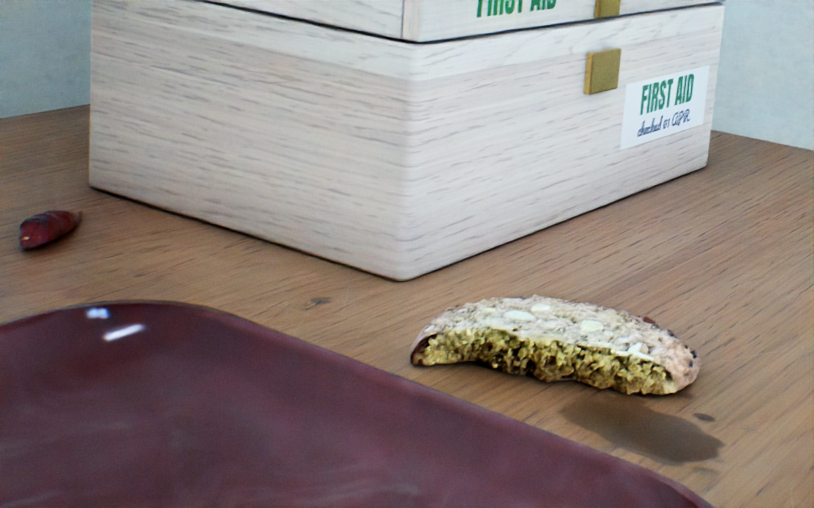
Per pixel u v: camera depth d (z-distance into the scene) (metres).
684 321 0.458
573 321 0.410
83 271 0.446
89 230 0.487
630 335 0.402
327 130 0.472
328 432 0.333
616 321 0.416
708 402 0.394
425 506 0.306
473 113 0.484
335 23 0.463
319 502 0.303
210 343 0.362
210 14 0.492
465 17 0.468
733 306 0.478
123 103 0.521
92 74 0.528
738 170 0.681
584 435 0.364
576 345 0.391
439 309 0.445
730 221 0.586
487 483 0.312
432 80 0.458
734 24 0.792
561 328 0.401
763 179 0.667
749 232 0.573
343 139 0.469
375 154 0.462
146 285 0.439
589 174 0.570
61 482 0.300
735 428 0.378
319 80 0.470
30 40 0.672
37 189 0.529
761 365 0.426
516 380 0.395
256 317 0.422
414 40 0.448
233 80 0.491
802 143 0.783
